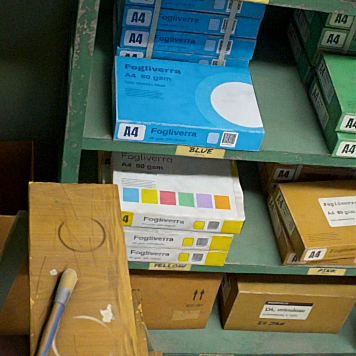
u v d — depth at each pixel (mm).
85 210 1263
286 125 1596
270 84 1693
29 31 1823
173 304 2008
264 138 1551
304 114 1636
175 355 2052
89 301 1132
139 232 1660
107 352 1073
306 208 1807
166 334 2083
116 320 1116
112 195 1299
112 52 1672
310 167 1913
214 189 1725
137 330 1409
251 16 1569
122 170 1715
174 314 2042
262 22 1870
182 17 1557
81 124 1425
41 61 1892
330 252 1750
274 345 2119
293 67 1760
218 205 1690
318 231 1758
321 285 2064
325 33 1616
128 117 1437
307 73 1694
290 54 1799
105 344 1082
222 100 1528
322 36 1621
